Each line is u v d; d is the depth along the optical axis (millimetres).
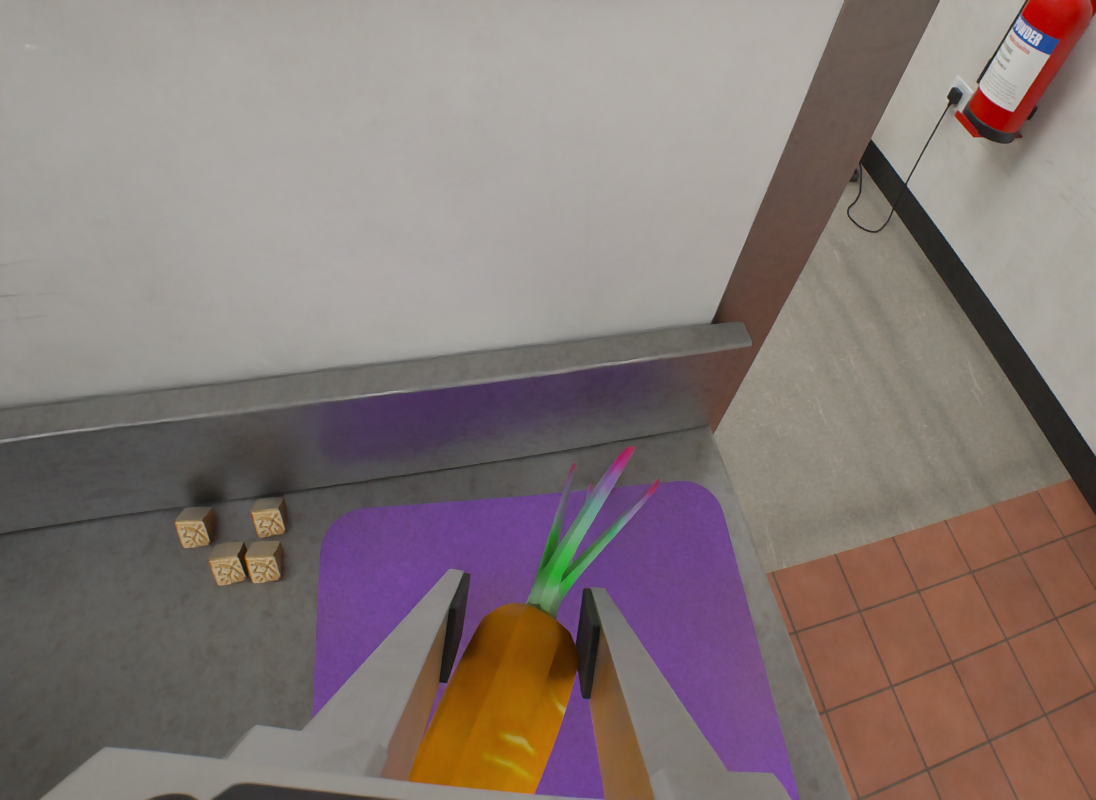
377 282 323
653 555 414
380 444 383
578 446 453
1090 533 1518
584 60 261
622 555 411
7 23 187
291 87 233
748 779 82
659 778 80
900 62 304
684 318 421
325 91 238
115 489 345
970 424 1672
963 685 1243
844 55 292
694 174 327
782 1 263
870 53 295
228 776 58
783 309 1814
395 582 375
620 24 252
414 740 112
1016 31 1465
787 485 1475
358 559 379
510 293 357
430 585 378
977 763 1152
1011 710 1223
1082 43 1470
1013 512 1522
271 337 330
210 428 326
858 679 1223
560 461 448
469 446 412
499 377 365
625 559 410
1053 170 1594
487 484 428
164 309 295
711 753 94
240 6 205
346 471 396
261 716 320
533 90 265
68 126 216
